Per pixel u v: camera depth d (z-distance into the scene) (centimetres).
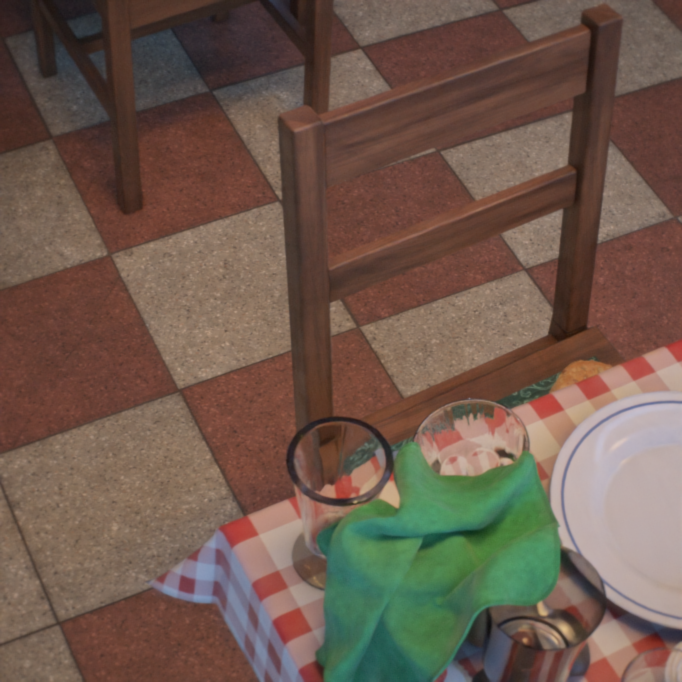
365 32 283.0
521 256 248.6
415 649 106.8
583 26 150.8
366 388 230.0
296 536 125.2
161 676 198.1
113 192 253.6
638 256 249.9
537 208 163.3
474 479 117.1
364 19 285.4
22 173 255.7
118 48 223.2
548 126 268.9
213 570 130.1
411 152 147.9
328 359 159.5
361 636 109.2
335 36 281.9
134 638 201.4
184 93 270.0
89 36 248.7
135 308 237.9
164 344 233.6
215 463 220.2
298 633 119.5
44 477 217.0
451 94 145.8
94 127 263.4
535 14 289.1
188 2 224.7
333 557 110.2
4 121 263.6
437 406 172.0
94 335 234.0
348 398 228.6
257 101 269.4
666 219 255.8
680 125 271.0
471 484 116.2
